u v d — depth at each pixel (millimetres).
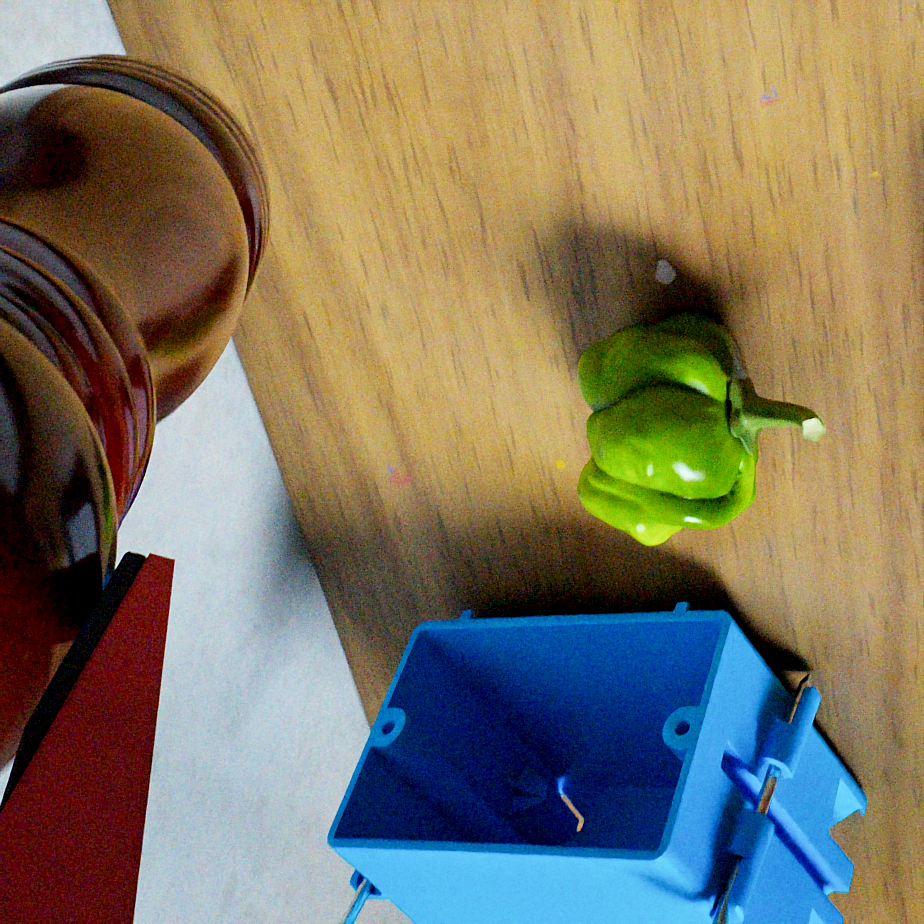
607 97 357
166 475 442
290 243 419
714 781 410
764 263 369
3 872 116
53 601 160
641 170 366
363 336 430
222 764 480
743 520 420
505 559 463
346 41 374
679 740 410
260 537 484
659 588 447
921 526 400
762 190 357
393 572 485
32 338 187
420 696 474
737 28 336
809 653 441
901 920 494
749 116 347
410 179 392
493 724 494
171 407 248
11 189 225
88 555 163
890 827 471
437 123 379
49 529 159
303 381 449
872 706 444
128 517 430
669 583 445
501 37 358
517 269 397
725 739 417
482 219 391
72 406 168
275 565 492
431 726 475
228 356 461
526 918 435
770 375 388
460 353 421
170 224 241
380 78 377
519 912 434
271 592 492
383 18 366
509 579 468
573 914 425
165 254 236
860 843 480
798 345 380
